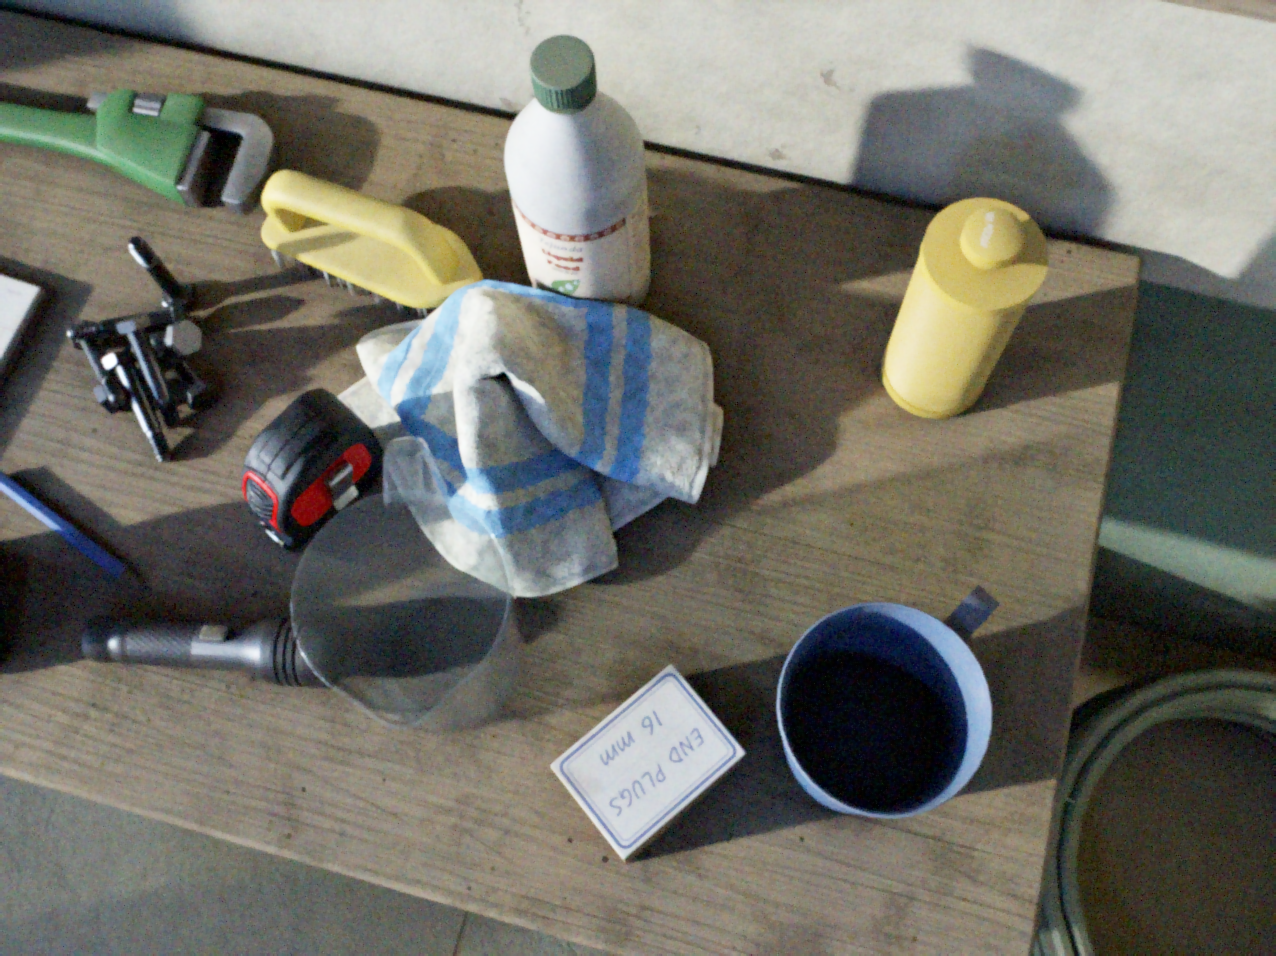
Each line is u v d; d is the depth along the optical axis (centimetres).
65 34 95.6
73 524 82.5
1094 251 86.9
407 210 80.2
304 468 73.5
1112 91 74.7
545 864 74.5
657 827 70.6
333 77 95.6
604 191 71.0
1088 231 88.0
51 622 80.3
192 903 156.3
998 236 67.3
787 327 85.7
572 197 70.8
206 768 76.9
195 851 158.4
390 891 156.1
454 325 81.1
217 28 93.7
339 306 87.2
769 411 83.7
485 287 80.5
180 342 80.9
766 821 74.9
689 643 78.6
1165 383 104.5
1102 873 154.3
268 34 92.6
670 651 78.5
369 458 79.1
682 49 81.6
